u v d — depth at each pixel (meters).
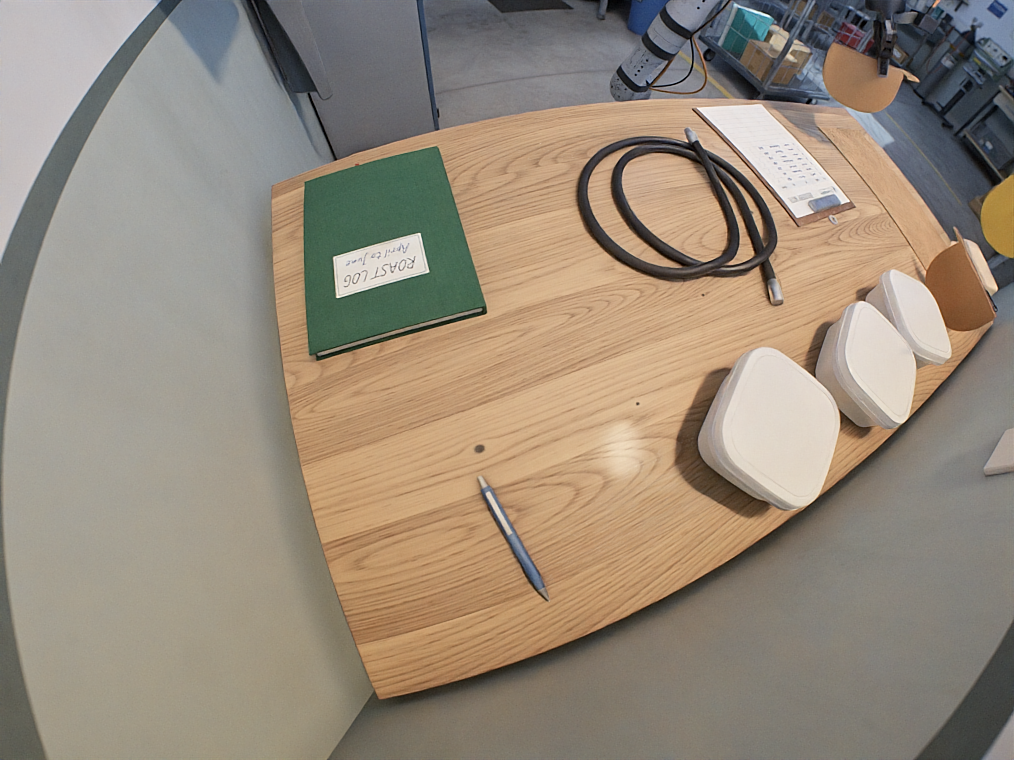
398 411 0.378
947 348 0.354
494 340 0.407
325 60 0.925
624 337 0.414
